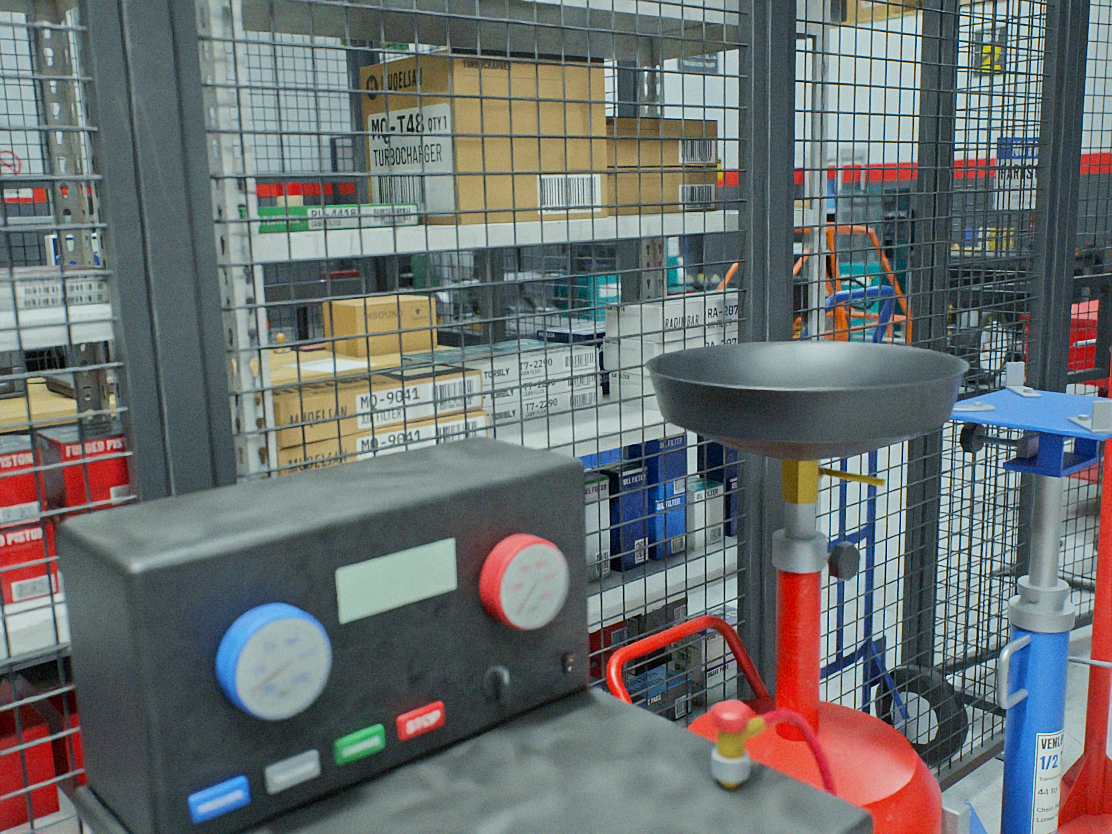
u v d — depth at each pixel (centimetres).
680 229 187.6
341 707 103.2
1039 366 262.6
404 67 175.1
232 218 135.1
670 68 1036.1
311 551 99.0
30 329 115.1
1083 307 508.6
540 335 219.4
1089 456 190.6
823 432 127.5
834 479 573.9
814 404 126.1
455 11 200.3
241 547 94.6
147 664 90.4
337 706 102.9
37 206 689.7
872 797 142.0
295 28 185.7
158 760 92.1
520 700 118.1
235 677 92.2
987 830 258.6
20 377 114.9
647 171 170.6
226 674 92.6
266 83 777.6
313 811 102.0
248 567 95.1
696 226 190.2
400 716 107.9
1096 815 261.9
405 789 105.3
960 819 150.9
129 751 94.9
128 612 89.7
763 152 186.4
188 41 120.7
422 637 108.4
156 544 93.4
